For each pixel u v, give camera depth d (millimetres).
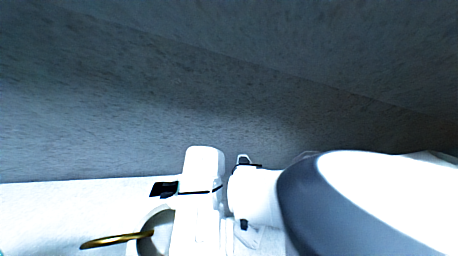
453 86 226
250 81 201
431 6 103
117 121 221
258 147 389
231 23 122
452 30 123
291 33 131
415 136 554
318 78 213
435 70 183
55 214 262
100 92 176
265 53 159
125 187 341
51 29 121
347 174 51
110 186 334
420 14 109
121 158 314
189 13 114
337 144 477
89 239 243
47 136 222
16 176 301
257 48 152
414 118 408
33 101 171
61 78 155
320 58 165
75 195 299
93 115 203
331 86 238
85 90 170
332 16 113
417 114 389
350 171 52
